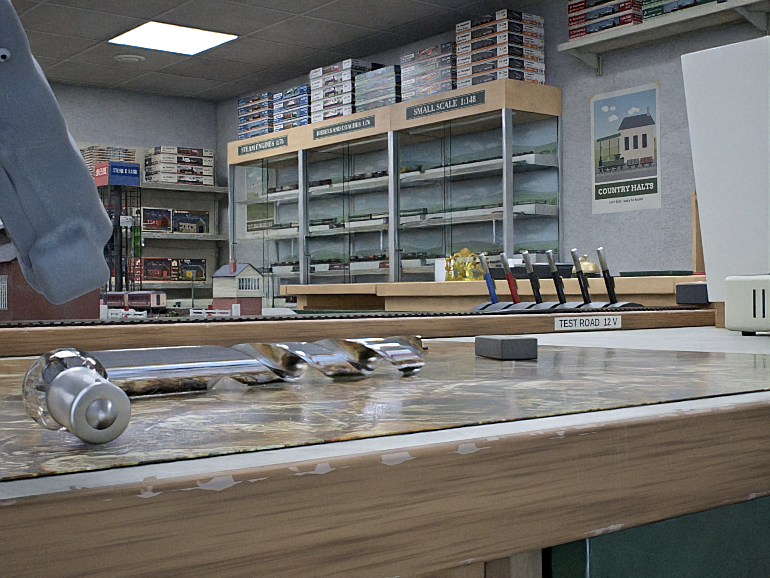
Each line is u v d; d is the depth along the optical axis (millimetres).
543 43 5366
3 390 416
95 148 7218
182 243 7915
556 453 285
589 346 740
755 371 479
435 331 899
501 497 271
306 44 6363
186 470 225
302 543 232
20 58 211
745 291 885
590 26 4860
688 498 323
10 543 191
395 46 6433
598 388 401
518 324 964
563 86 5390
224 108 8095
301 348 434
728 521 354
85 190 235
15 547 192
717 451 333
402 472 250
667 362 547
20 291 1103
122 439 269
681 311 1124
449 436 276
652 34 4742
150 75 7207
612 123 5141
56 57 6645
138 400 370
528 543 278
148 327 730
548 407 335
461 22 5879
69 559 198
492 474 269
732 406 341
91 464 229
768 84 990
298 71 7112
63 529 197
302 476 232
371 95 6064
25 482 213
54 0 5373
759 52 991
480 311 992
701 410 331
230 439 267
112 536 204
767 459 351
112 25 5874
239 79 7354
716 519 349
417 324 886
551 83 5454
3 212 228
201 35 6118
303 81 7247
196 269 7837
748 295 882
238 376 408
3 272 1124
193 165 7659
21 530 192
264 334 790
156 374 380
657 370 491
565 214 5382
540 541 281
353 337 843
